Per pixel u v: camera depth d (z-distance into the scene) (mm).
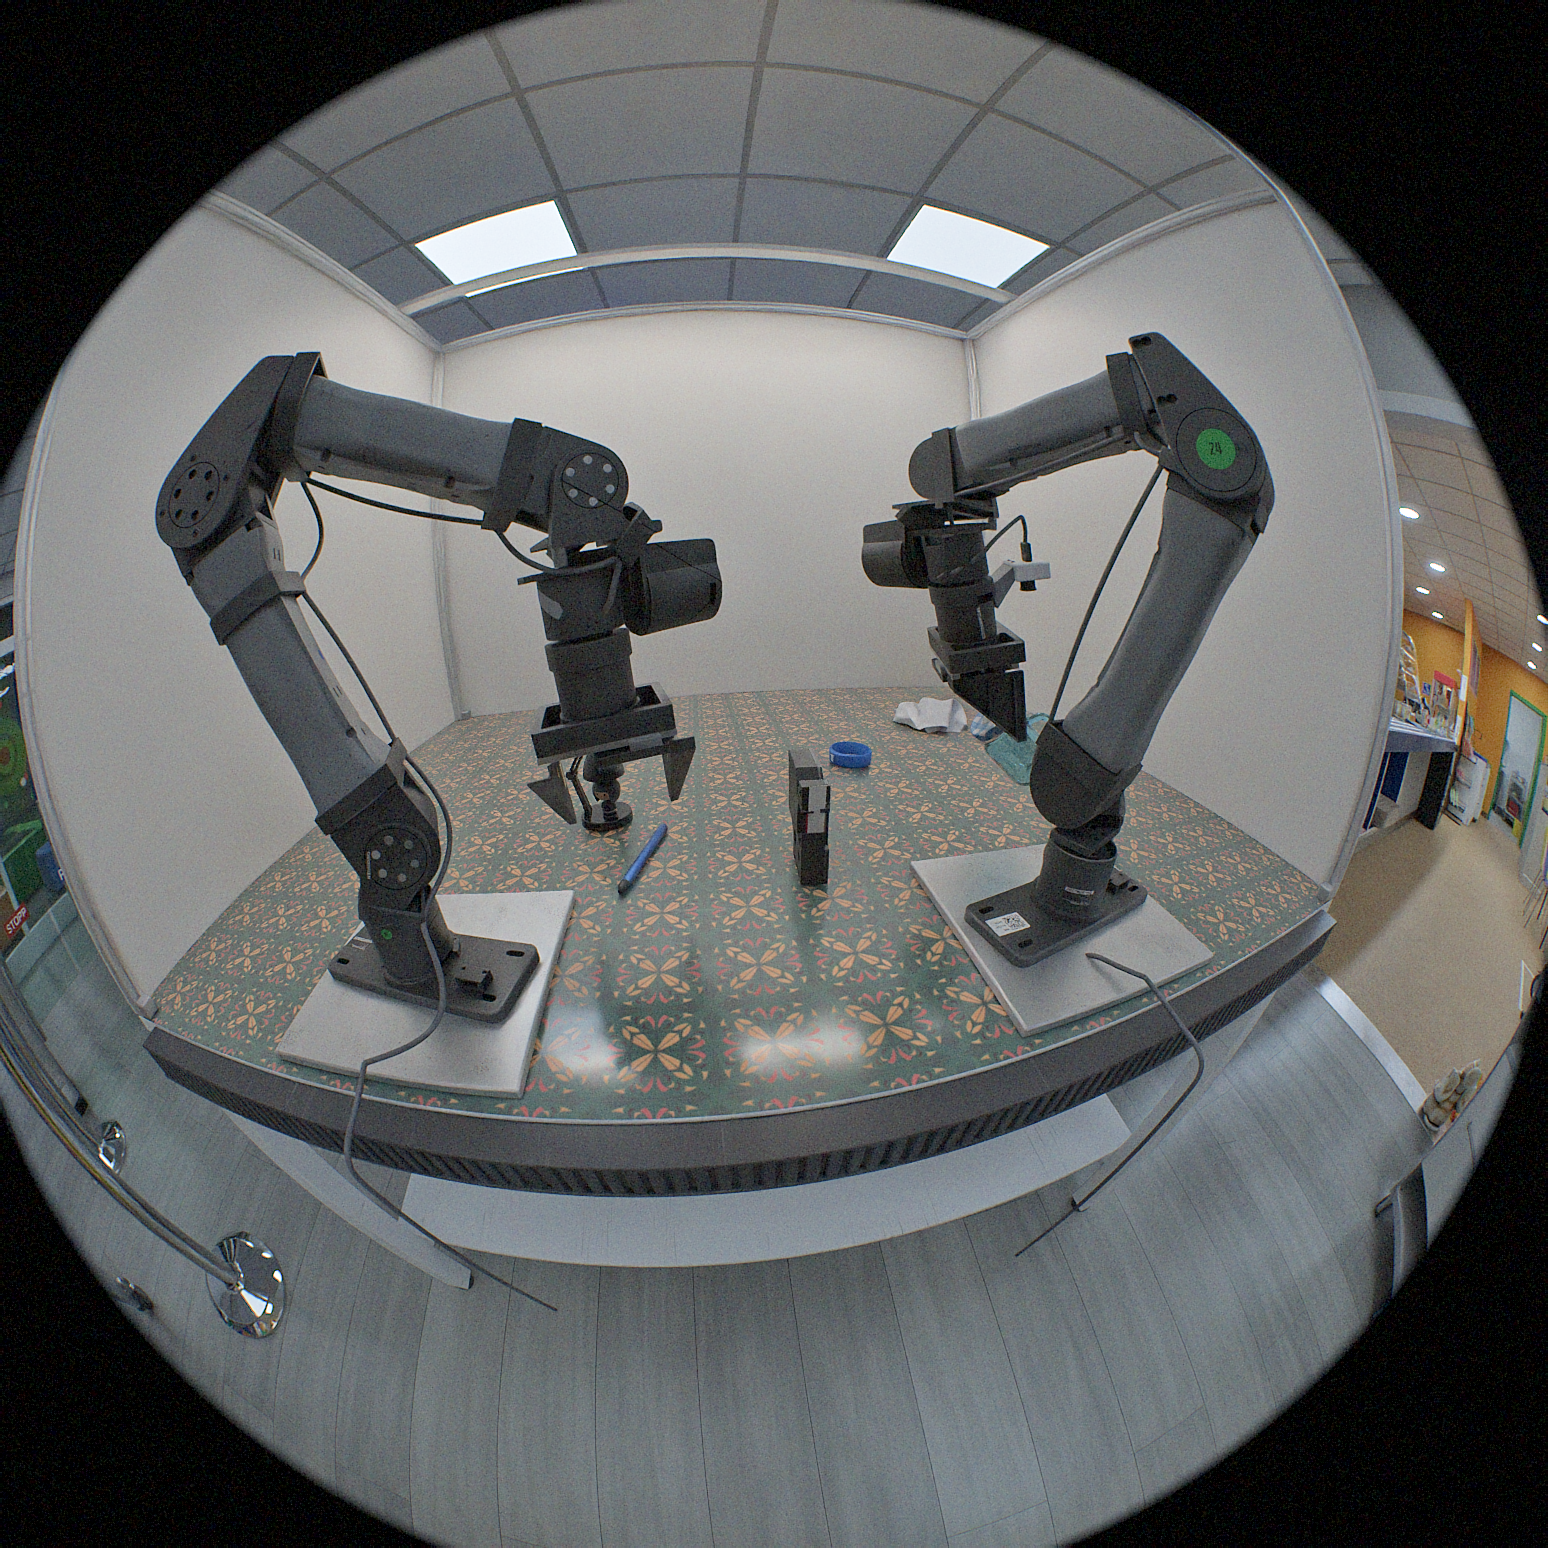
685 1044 292
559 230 904
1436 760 1359
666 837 545
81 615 125
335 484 542
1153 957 303
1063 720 325
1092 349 516
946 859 463
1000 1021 290
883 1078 261
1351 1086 519
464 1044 267
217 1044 211
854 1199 625
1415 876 1120
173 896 285
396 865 264
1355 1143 357
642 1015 314
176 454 190
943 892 414
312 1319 301
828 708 1035
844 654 1184
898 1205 604
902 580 436
